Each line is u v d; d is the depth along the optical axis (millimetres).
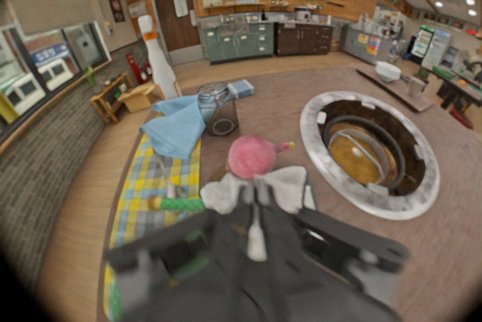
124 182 187
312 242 56
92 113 1180
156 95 1955
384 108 332
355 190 172
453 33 1913
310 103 357
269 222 56
